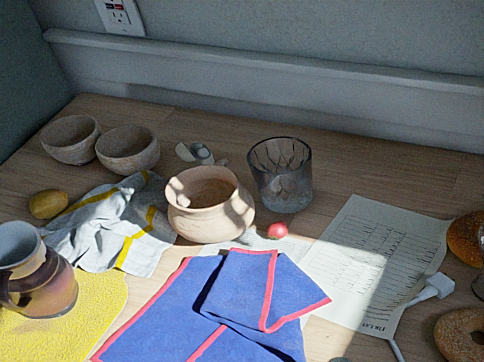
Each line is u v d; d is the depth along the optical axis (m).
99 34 1.047
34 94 1.105
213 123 1.068
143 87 1.119
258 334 0.743
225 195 0.893
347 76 0.881
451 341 0.690
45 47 1.099
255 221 0.893
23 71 1.069
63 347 0.781
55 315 0.810
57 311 0.804
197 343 0.759
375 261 0.813
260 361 0.727
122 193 0.938
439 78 0.835
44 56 1.102
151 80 1.079
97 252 0.886
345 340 0.737
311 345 0.739
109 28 1.025
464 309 0.729
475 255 0.769
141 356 0.757
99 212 0.922
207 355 0.743
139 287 0.836
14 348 0.791
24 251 0.809
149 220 0.894
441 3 0.766
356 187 0.913
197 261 0.843
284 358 0.727
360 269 0.807
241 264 0.823
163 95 1.114
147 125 1.090
